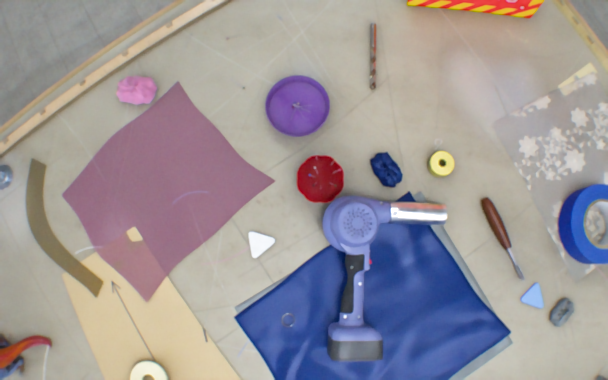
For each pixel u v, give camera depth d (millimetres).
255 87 841
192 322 776
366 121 829
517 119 827
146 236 801
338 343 698
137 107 838
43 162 824
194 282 788
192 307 782
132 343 771
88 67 853
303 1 868
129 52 846
